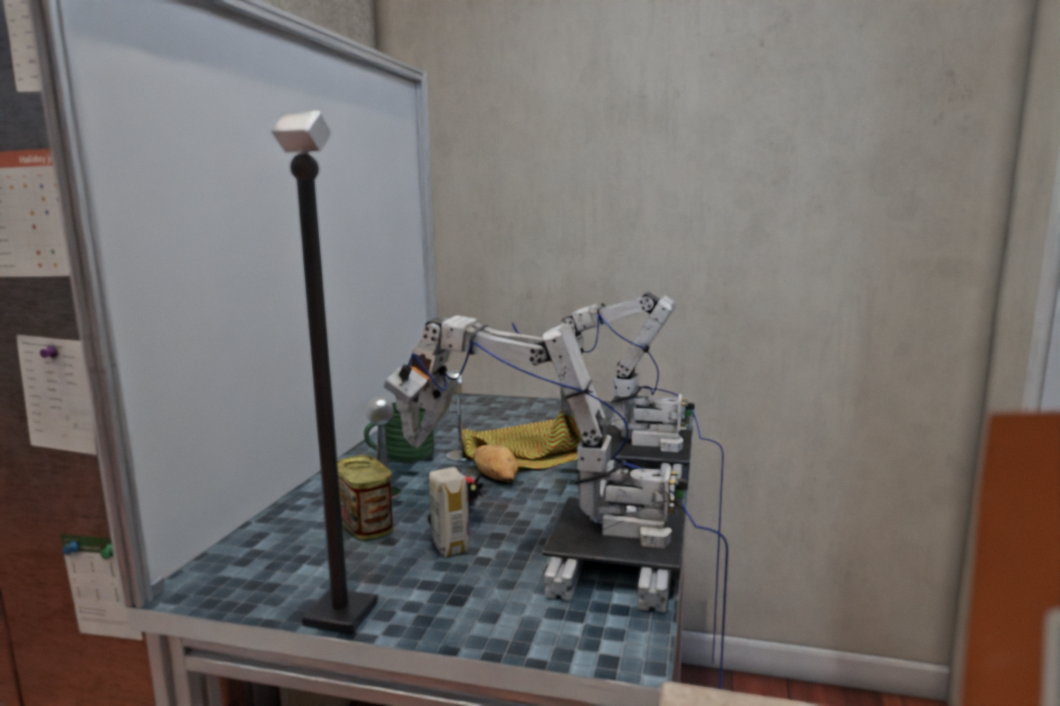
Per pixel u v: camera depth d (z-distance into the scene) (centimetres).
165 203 82.3
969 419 158.6
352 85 123.4
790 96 153.5
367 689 74.4
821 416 166.5
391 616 76.4
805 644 179.6
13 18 112.7
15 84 115.3
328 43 112.0
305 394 112.8
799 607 177.9
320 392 70.4
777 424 169.4
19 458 133.1
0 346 128.3
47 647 142.4
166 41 81.5
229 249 93.6
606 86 162.5
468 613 76.8
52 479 132.2
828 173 154.9
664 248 167.1
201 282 88.7
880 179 152.7
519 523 97.8
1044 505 22.3
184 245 85.6
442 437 133.4
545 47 164.0
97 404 73.7
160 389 82.7
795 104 153.6
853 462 166.9
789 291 162.2
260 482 102.2
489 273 179.2
